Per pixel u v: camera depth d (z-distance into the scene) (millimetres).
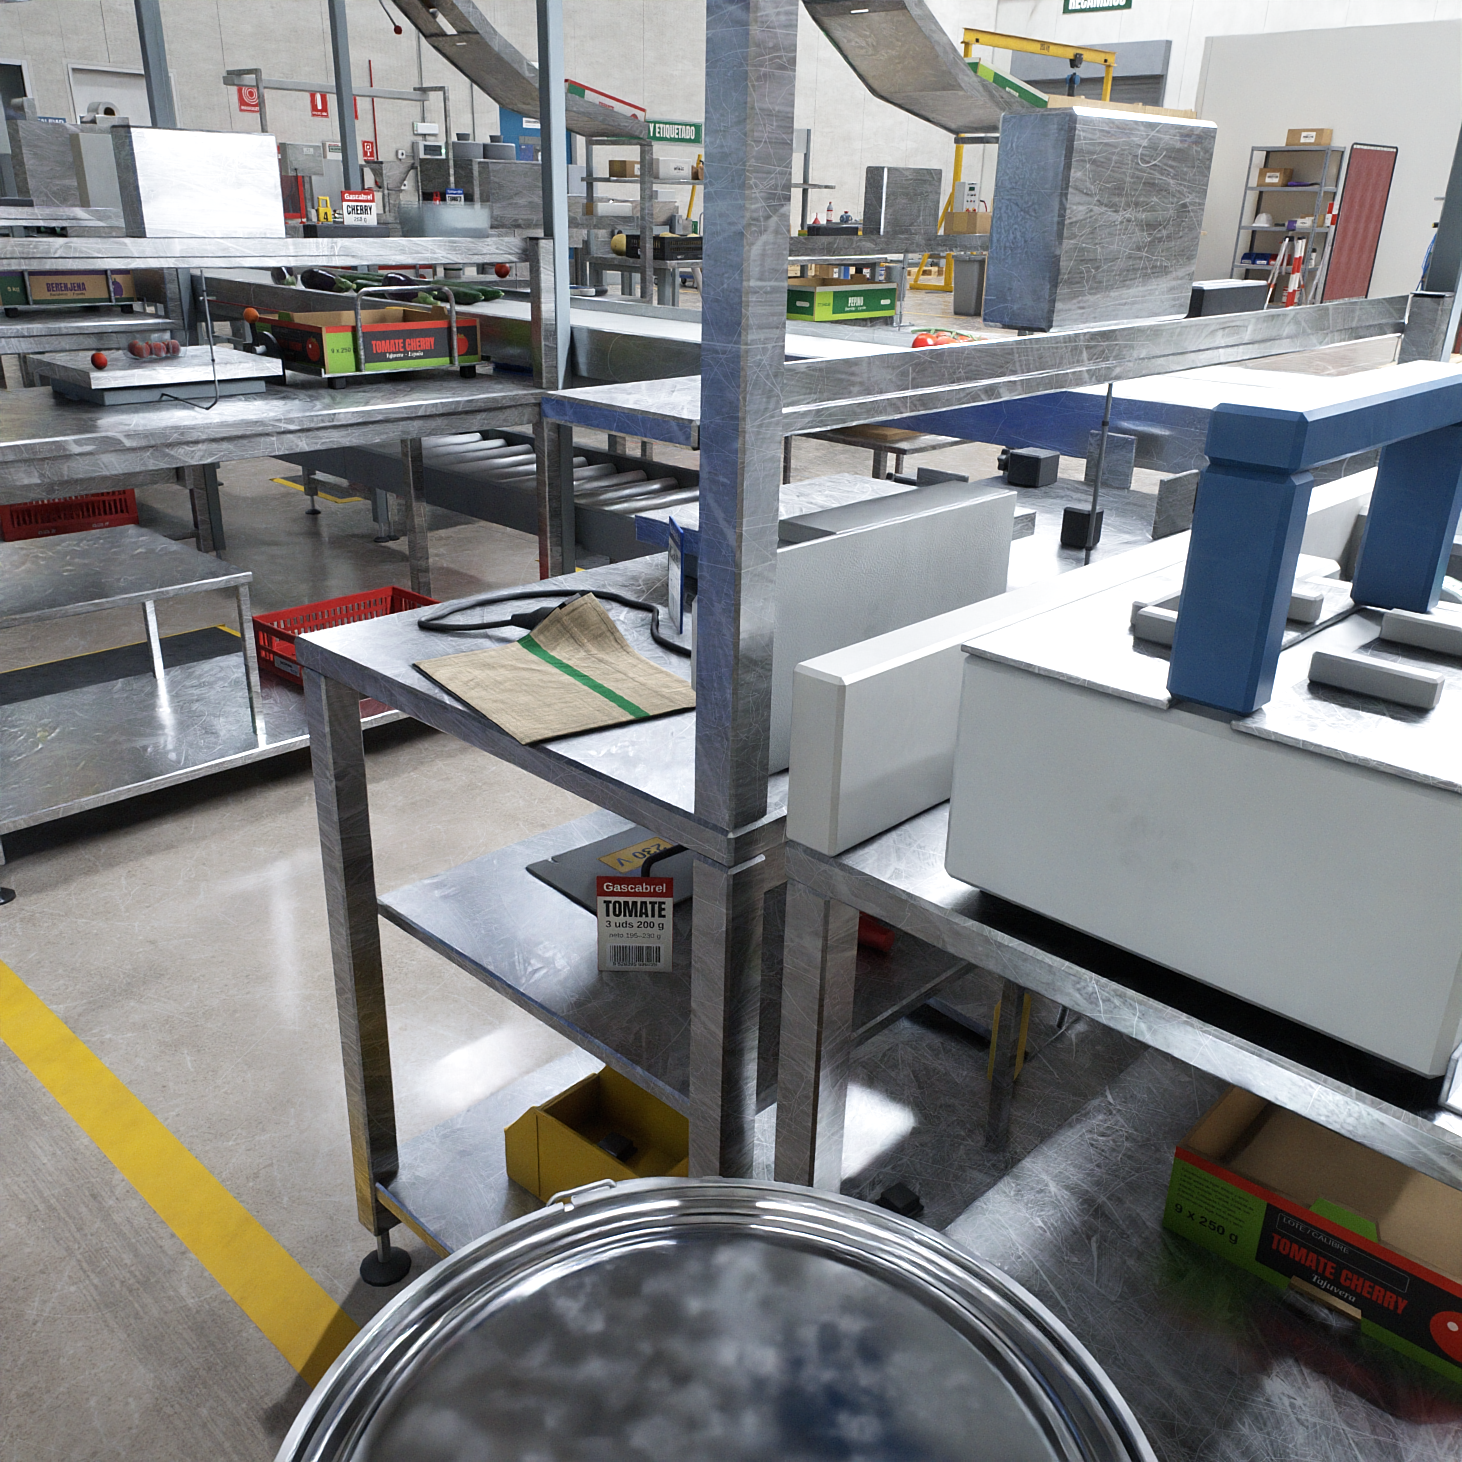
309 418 2542
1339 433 658
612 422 897
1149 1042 750
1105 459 2077
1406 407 718
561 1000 1256
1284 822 676
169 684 2994
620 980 1290
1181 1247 1256
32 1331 1508
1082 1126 1414
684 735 1089
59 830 2645
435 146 15261
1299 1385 1116
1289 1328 1171
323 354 2790
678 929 1381
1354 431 672
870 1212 788
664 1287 732
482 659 1235
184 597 4122
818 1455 638
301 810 2753
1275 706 701
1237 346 1381
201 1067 1953
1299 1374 1126
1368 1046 677
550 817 2751
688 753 1054
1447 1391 1116
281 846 2603
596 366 2909
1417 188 14786
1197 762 700
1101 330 1173
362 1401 676
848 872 882
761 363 812
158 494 5434
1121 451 2055
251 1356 1481
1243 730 678
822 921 914
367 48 14478
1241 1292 1207
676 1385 673
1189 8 19933
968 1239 1257
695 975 994
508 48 4657
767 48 745
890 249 3710
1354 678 720
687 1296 726
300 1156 1781
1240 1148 1382
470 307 3638
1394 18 18167
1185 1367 1129
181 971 2187
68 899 2395
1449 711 700
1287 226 14028
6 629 3789
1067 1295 1197
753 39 737
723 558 857
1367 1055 699
